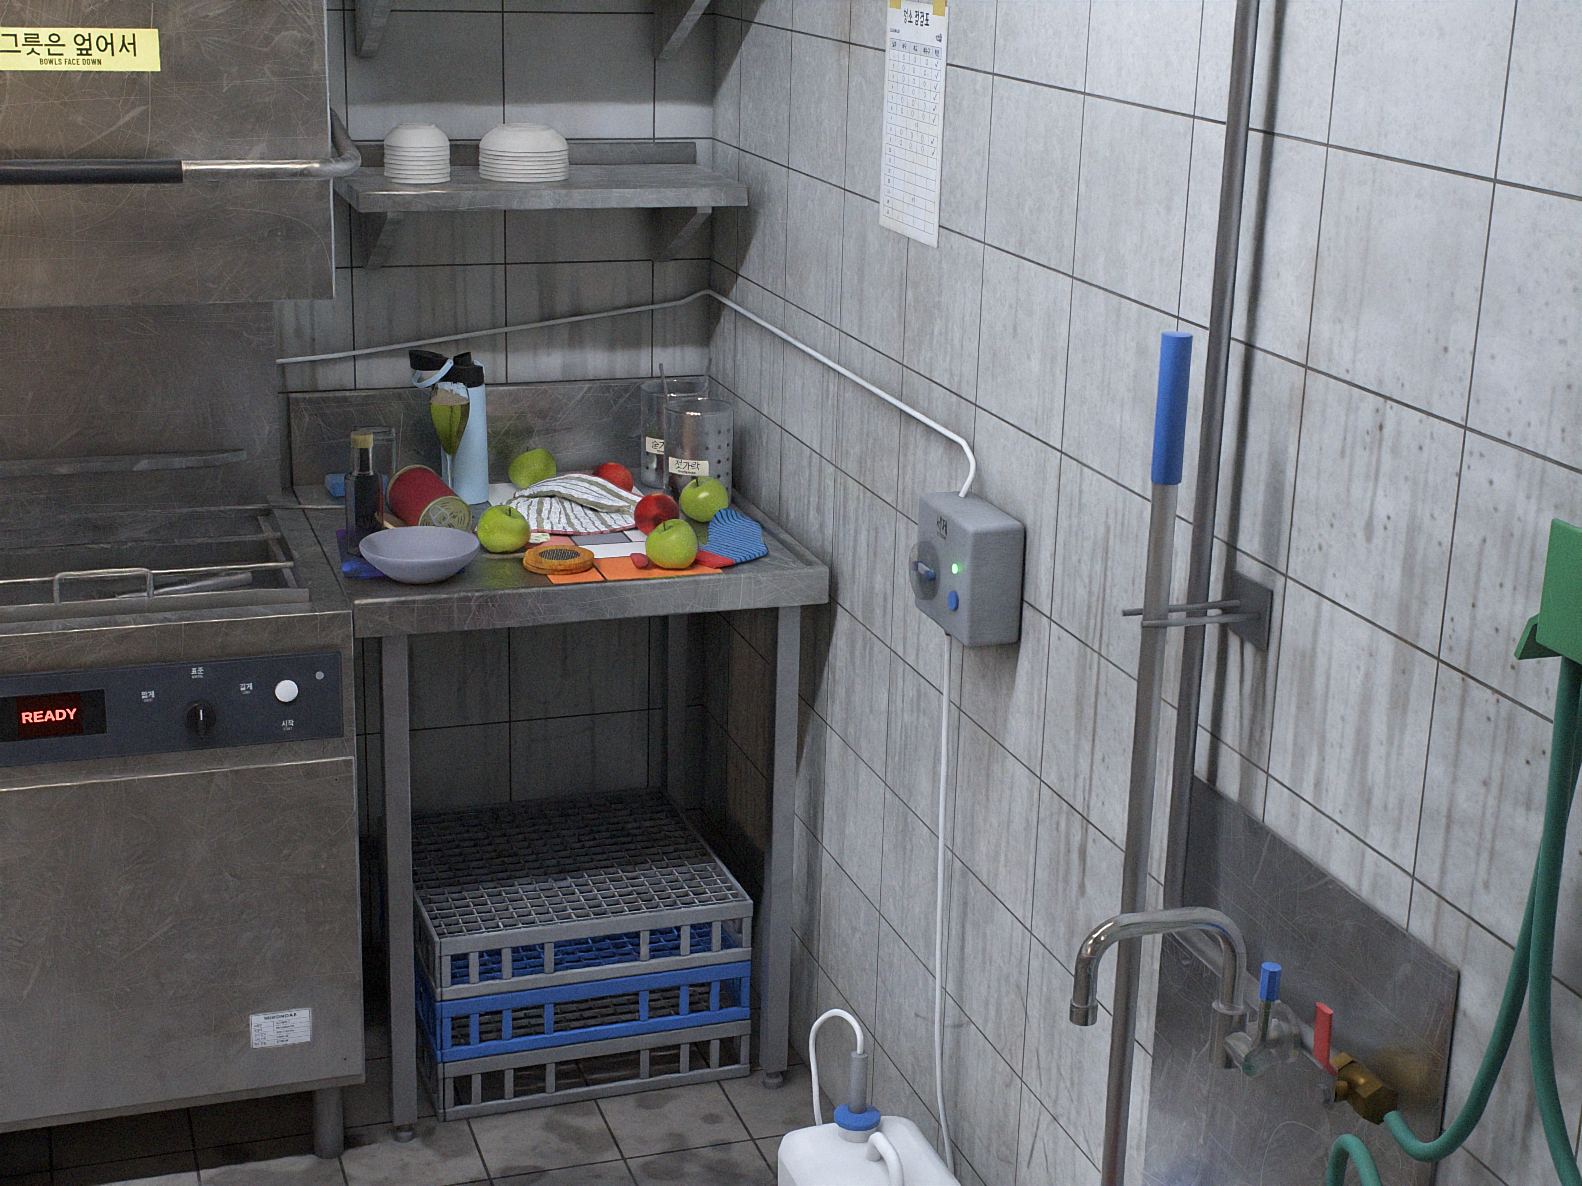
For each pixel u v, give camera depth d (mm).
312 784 3180
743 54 3641
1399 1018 2033
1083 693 2615
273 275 2980
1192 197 2296
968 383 2869
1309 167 2087
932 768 3077
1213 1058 2129
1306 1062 2190
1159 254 2370
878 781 3281
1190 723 2308
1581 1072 1804
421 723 3969
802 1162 2899
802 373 3475
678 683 4015
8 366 3511
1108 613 2539
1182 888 2365
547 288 3817
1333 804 2123
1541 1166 1863
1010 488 2769
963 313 2869
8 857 3075
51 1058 3176
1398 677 2007
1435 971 1975
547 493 3614
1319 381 2095
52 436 3562
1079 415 2574
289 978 3253
